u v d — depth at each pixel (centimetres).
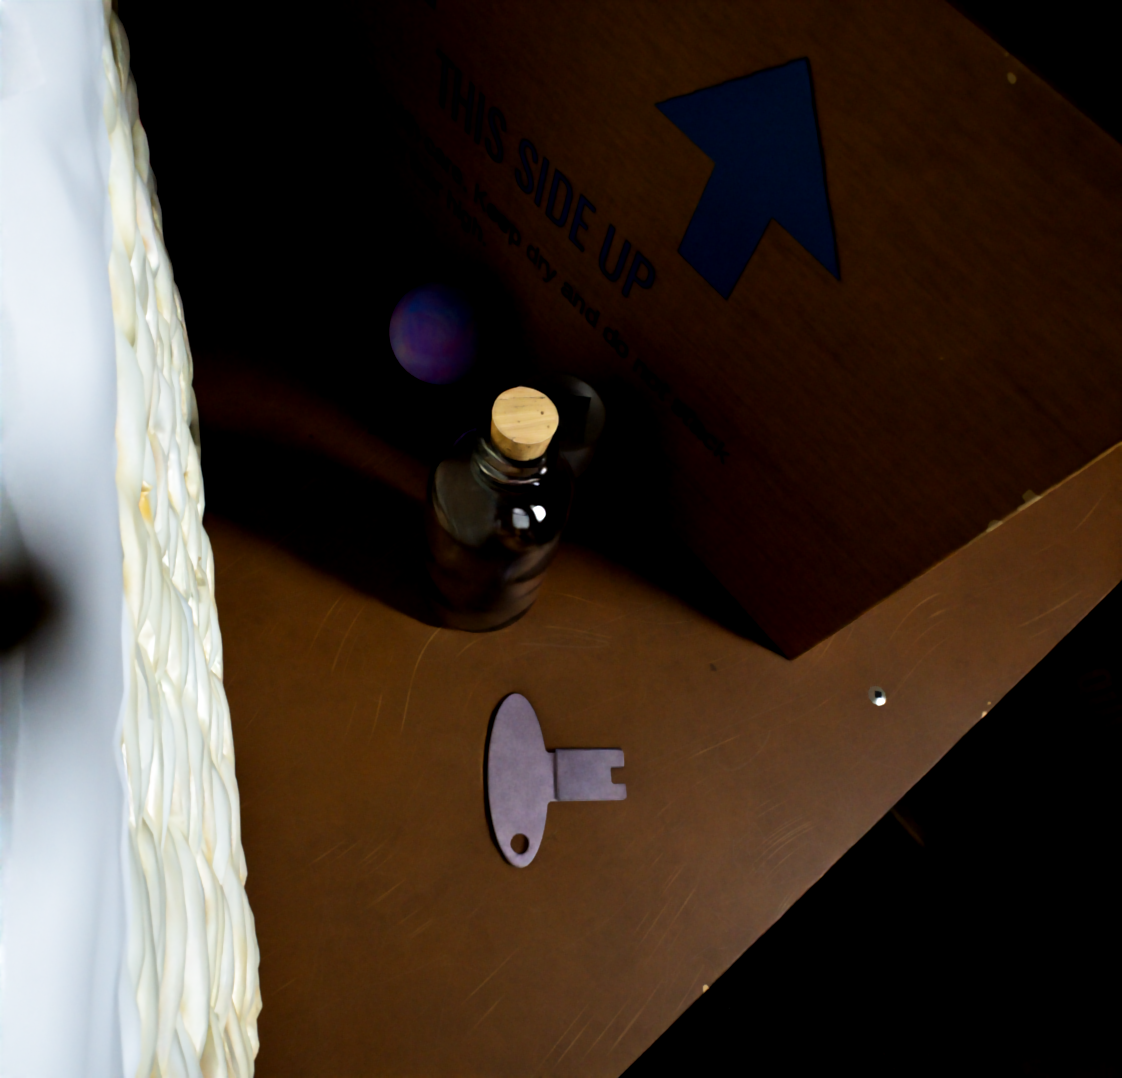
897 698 29.5
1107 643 88.1
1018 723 101.4
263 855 23.9
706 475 27.2
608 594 29.2
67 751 5.6
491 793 25.6
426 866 24.6
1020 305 16.3
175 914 12.6
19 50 7.7
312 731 25.6
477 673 27.2
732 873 26.0
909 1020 111.0
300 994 22.7
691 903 25.4
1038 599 32.3
